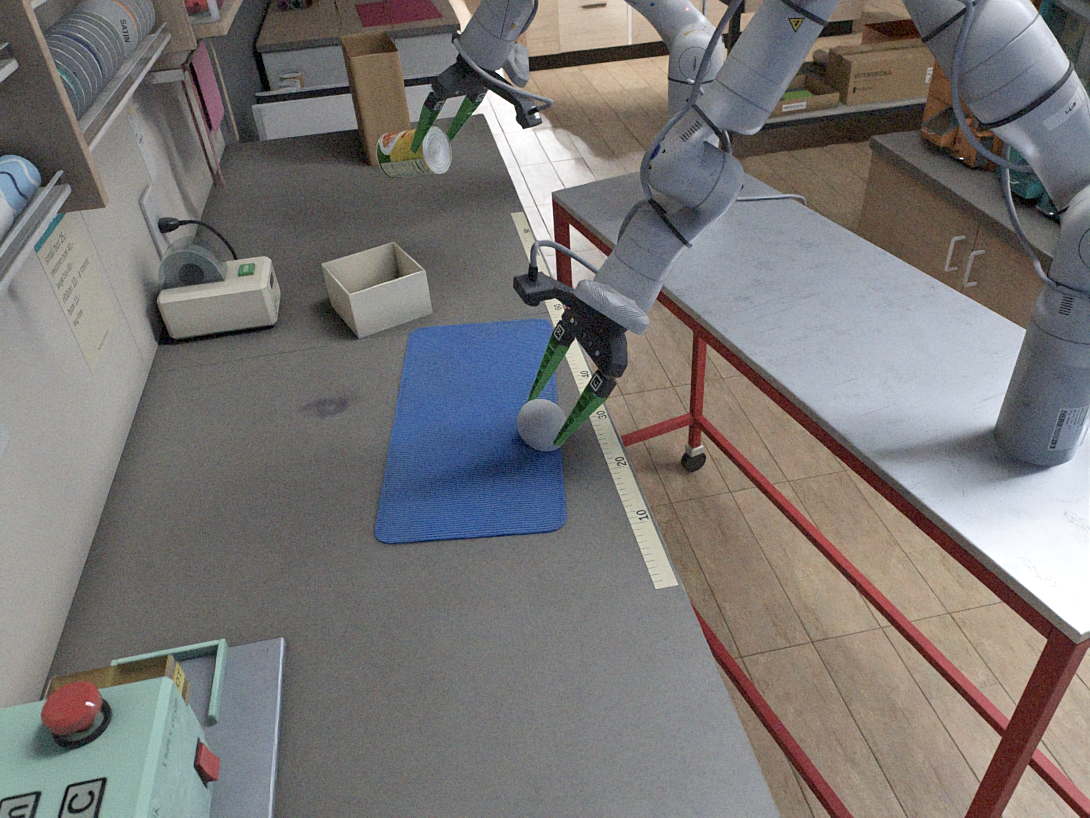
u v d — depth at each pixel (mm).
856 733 1717
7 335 889
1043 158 872
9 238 717
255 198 1830
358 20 3153
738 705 1784
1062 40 2152
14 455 863
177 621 903
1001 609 1941
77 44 1020
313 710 806
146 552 988
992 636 1884
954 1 804
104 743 632
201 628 893
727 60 862
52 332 994
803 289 1359
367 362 1285
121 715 650
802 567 2076
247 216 1755
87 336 1090
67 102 818
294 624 890
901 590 2001
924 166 2455
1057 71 798
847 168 4038
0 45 762
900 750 1683
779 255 1456
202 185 1820
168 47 1389
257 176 1934
